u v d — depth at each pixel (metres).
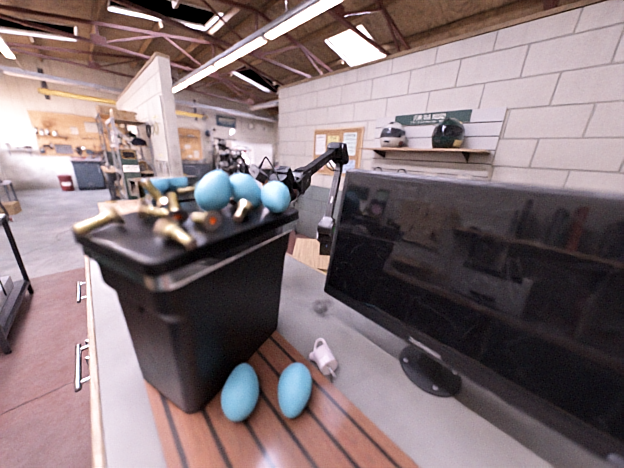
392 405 0.398
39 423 1.095
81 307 1.888
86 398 1.214
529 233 0.279
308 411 0.378
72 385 1.276
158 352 0.337
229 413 0.339
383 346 0.523
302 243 1.317
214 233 0.314
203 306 0.313
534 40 1.647
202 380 0.350
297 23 2.464
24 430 1.066
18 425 1.083
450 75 2.041
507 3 3.369
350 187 0.463
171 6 4.346
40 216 4.120
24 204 4.835
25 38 4.949
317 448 0.330
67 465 0.958
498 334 0.303
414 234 0.376
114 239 0.275
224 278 0.337
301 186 0.740
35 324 1.686
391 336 0.554
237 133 10.212
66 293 2.053
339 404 0.391
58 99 6.356
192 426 0.348
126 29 4.486
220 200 0.388
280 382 0.378
